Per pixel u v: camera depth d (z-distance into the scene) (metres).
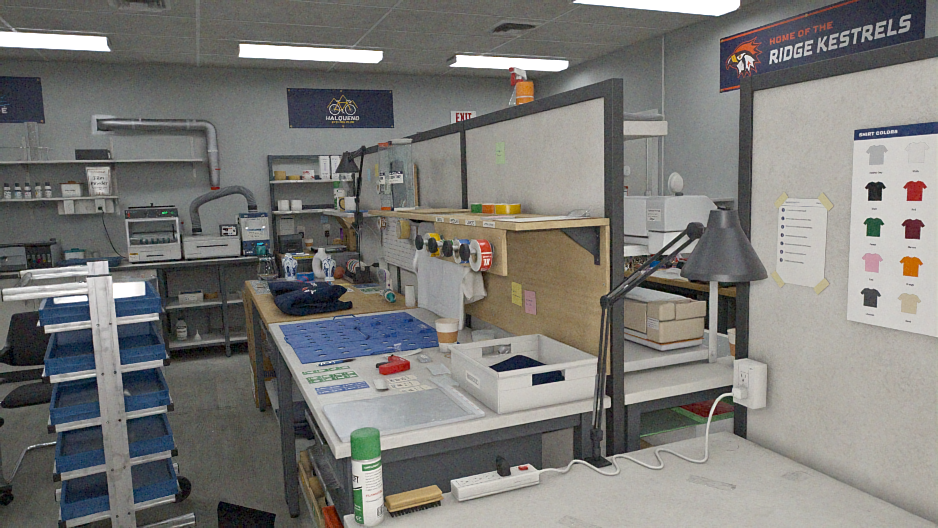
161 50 5.419
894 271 1.383
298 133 6.578
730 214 1.185
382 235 3.936
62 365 2.360
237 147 6.369
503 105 7.417
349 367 2.137
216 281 6.416
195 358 5.917
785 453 1.700
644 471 1.620
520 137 2.177
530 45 5.675
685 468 1.630
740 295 1.792
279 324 2.878
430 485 1.668
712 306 2.042
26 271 2.779
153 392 2.514
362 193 4.336
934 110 1.296
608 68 6.156
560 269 1.951
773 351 1.712
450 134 2.769
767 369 1.735
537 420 1.683
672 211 1.799
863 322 1.457
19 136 5.676
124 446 2.432
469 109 7.263
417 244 2.094
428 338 2.503
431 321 2.840
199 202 5.953
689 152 5.231
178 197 6.210
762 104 1.686
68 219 5.879
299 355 2.305
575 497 1.497
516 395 1.672
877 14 3.726
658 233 1.839
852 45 3.880
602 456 1.856
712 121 4.974
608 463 1.657
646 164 8.244
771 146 1.669
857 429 1.504
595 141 1.772
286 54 5.429
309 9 4.339
